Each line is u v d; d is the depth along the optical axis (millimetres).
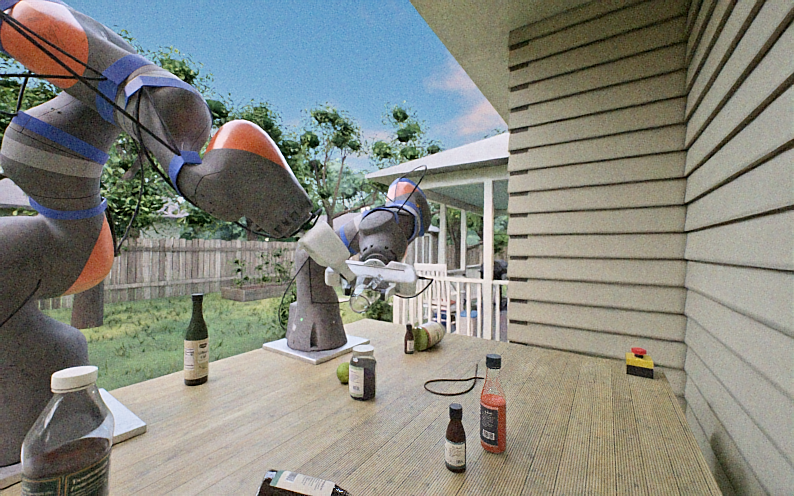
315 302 1206
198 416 753
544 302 1631
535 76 1660
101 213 682
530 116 1674
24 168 560
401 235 841
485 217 3898
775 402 628
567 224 1570
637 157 1424
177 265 8107
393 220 836
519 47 1715
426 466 586
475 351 1250
